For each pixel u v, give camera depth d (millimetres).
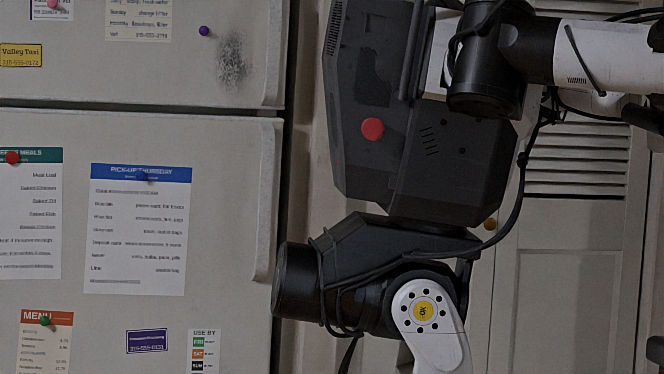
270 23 3458
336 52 2295
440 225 2362
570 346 3888
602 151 3849
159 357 3529
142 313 3507
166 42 3446
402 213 2329
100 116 3429
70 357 3477
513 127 2312
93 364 3492
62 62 3394
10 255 3416
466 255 2364
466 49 2141
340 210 3637
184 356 3544
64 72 3398
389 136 2296
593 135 3847
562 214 3828
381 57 2281
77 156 3427
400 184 2302
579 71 2100
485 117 2177
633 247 3888
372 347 3755
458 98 2131
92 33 3403
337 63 2275
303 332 3644
